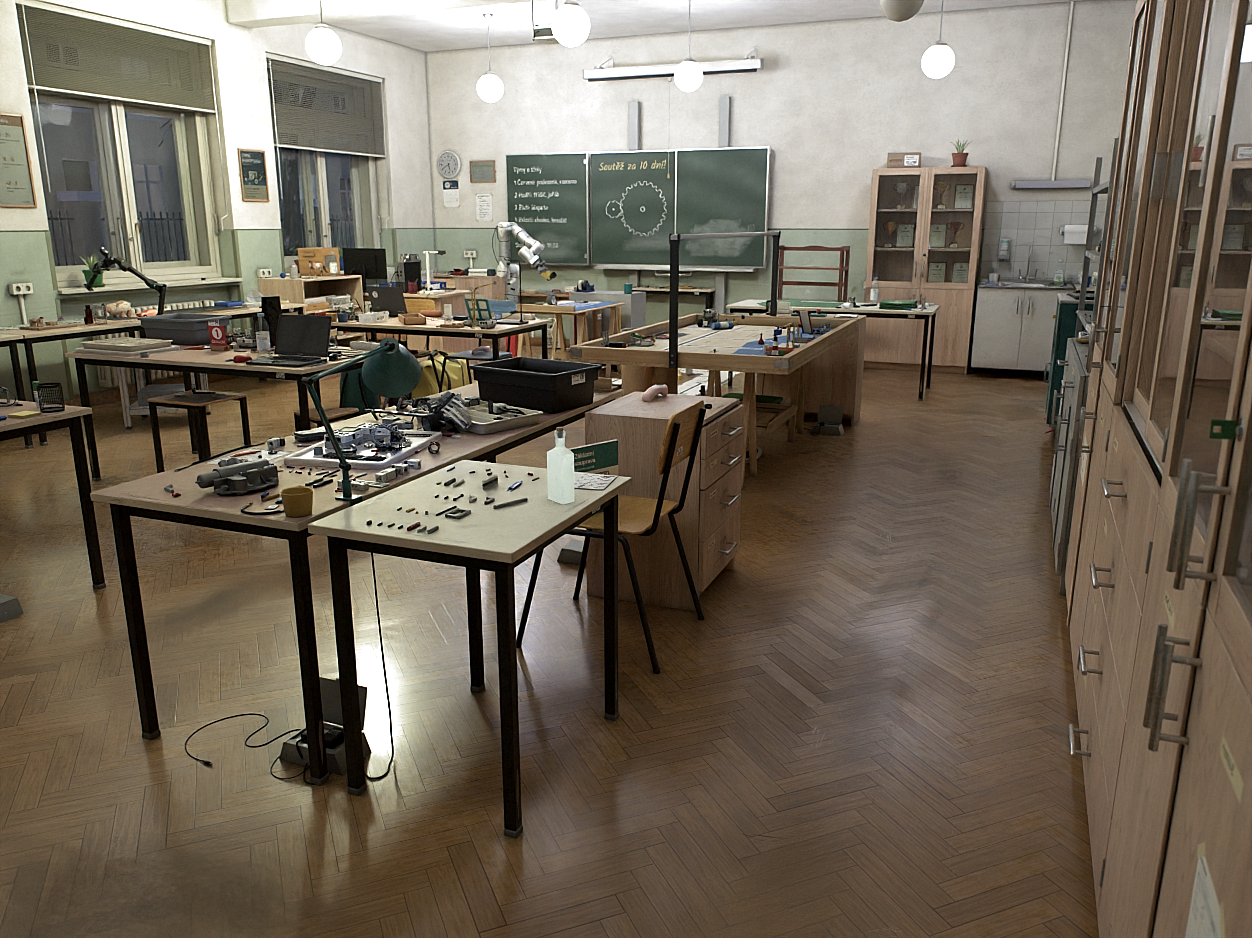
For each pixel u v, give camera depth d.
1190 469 1.203
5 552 4.176
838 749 2.612
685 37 9.769
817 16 9.032
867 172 9.407
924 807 2.353
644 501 3.352
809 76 9.403
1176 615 1.387
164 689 2.948
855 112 9.320
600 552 3.636
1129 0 8.267
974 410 7.360
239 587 3.775
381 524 2.206
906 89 9.100
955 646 3.249
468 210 11.178
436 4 7.556
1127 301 2.483
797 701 2.875
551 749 2.612
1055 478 4.432
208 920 1.971
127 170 7.700
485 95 9.039
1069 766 2.531
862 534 4.421
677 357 4.849
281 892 2.053
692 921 1.968
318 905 2.014
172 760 2.558
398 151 10.631
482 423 3.134
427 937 1.924
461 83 10.834
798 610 3.552
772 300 6.689
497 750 2.607
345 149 9.872
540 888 2.066
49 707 2.838
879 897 2.038
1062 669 3.082
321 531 2.201
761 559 4.091
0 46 6.485
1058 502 3.917
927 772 2.503
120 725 2.736
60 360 7.114
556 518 2.257
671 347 4.827
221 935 1.929
